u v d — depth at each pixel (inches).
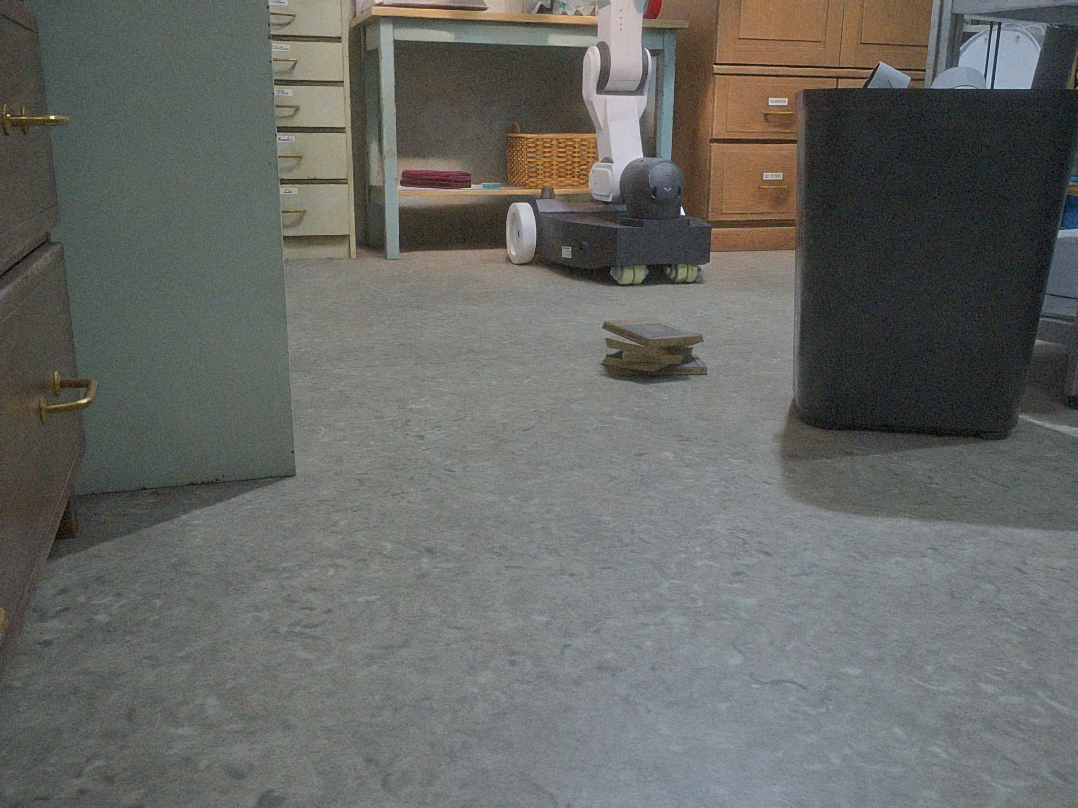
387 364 76.40
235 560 41.97
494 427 60.79
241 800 27.13
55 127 44.66
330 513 47.13
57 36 43.79
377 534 44.78
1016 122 53.88
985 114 54.03
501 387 70.06
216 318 48.85
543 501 48.92
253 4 45.83
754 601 38.83
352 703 31.72
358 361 77.27
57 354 37.81
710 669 33.93
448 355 79.59
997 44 77.24
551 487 50.82
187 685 32.63
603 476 52.49
